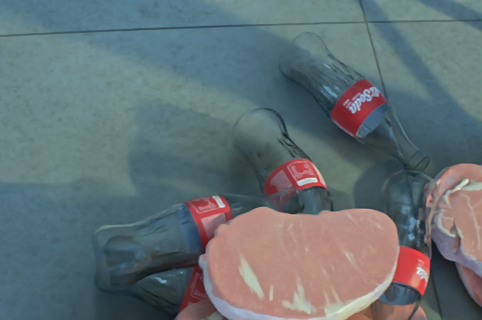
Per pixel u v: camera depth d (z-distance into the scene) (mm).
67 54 1026
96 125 979
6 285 875
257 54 1047
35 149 958
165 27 1057
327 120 1007
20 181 936
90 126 978
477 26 1100
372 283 805
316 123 1004
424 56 1067
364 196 961
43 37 1036
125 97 1001
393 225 844
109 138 972
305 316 772
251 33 1063
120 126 981
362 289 800
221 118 997
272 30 1068
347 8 1096
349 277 803
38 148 958
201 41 1050
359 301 795
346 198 958
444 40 1083
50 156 955
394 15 1097
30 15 1051
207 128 989
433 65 1061
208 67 1032
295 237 811
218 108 1004
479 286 897
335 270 803
